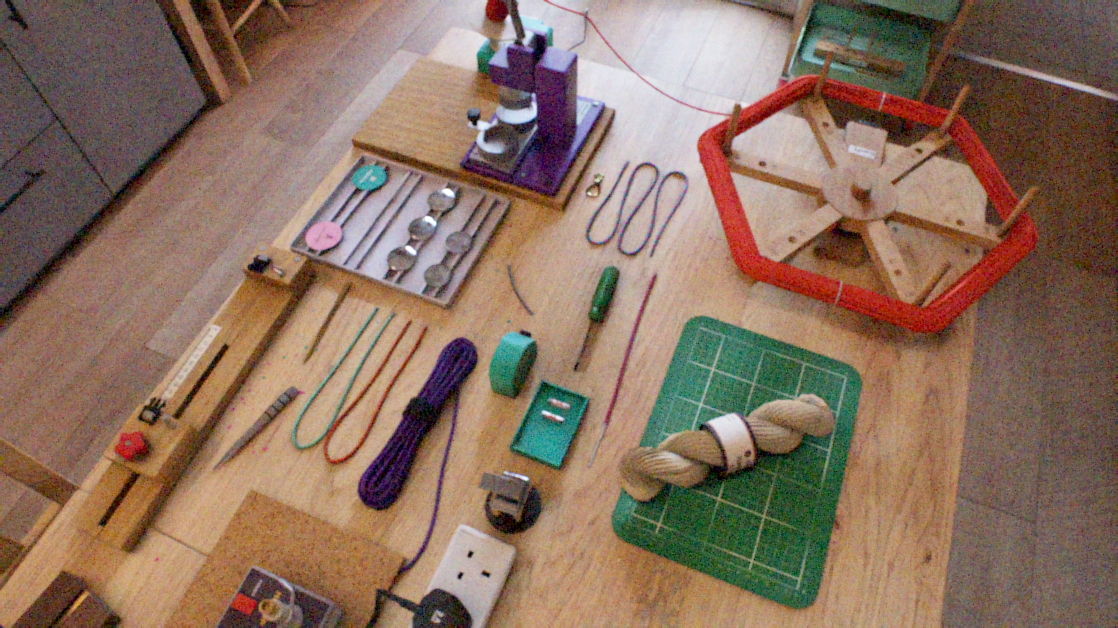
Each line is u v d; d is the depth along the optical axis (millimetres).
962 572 1419
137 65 1857
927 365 837
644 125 1068
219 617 672
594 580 702
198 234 1921
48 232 1768
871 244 859
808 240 855
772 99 971
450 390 803
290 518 726
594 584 699
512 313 879
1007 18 2495
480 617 654
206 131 2152
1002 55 2371
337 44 2388
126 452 710
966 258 928
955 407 806
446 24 2448
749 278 829
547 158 987
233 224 1940
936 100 2233
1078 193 2011
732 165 932
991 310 1781
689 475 715
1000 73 2315
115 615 664
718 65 2321
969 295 789
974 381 1667
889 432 789
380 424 796
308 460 771
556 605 688
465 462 771
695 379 824
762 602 689
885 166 925
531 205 978
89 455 1561
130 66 1837
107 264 1865
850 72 2065
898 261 837
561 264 921
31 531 837
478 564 680
